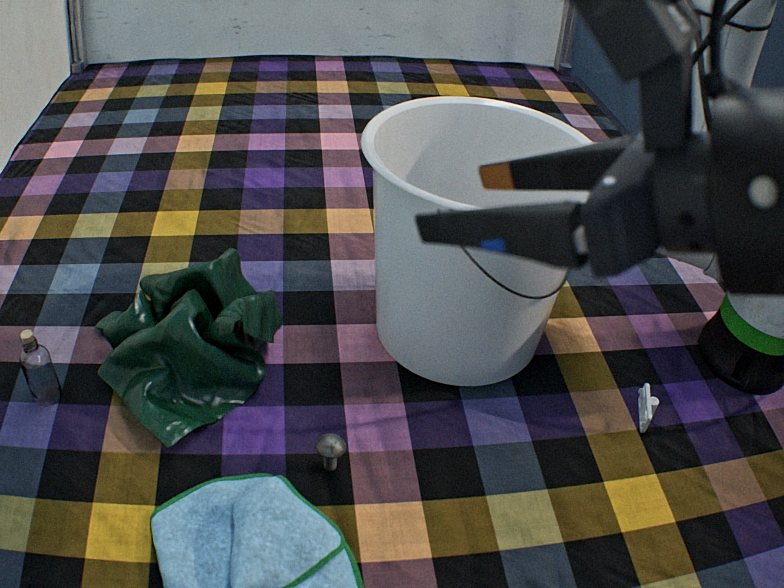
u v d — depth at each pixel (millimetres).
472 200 919
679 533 654
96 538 601
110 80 1508
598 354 878
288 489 659
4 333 813
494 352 780
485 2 1636
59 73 1469
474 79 1624
